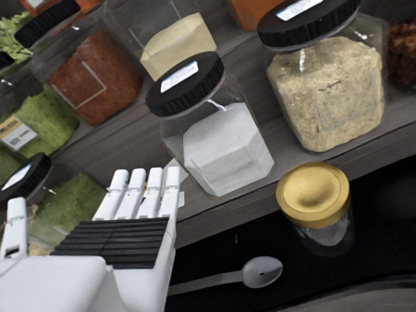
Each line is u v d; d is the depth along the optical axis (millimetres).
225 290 328
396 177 309
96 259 87
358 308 398
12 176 393
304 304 278
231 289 325
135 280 133
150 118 399
